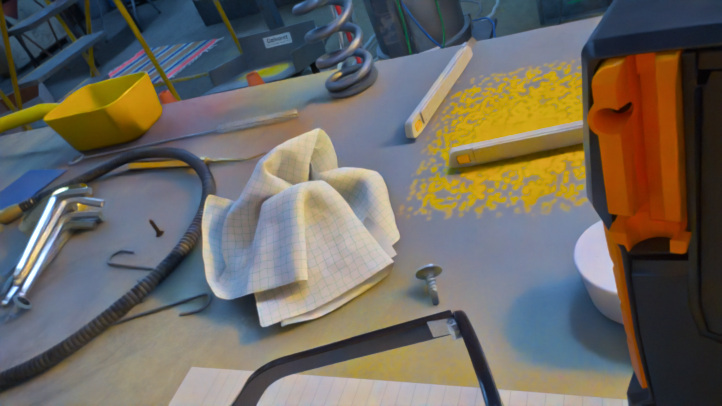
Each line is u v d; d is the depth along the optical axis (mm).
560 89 415
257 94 620
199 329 352
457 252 324
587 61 109
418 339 231
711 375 146
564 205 323
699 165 115
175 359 338
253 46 2980
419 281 317
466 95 458
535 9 2744
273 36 2907
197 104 662
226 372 313
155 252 440
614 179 118
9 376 366
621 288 150
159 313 379
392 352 285
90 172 582
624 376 235
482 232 329
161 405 314
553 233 309
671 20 102
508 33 2648
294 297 328
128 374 343
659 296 138
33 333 413
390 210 358
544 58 460
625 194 119
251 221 366
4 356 403
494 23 2500
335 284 325
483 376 192
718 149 110
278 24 2873
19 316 438
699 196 119
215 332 344
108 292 420
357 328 306
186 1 5823
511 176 359
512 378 252
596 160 122
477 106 438
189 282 394
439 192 373
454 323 221
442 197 368
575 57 444
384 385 270
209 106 643
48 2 3374
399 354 283
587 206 316
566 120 384
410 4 2200
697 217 120
